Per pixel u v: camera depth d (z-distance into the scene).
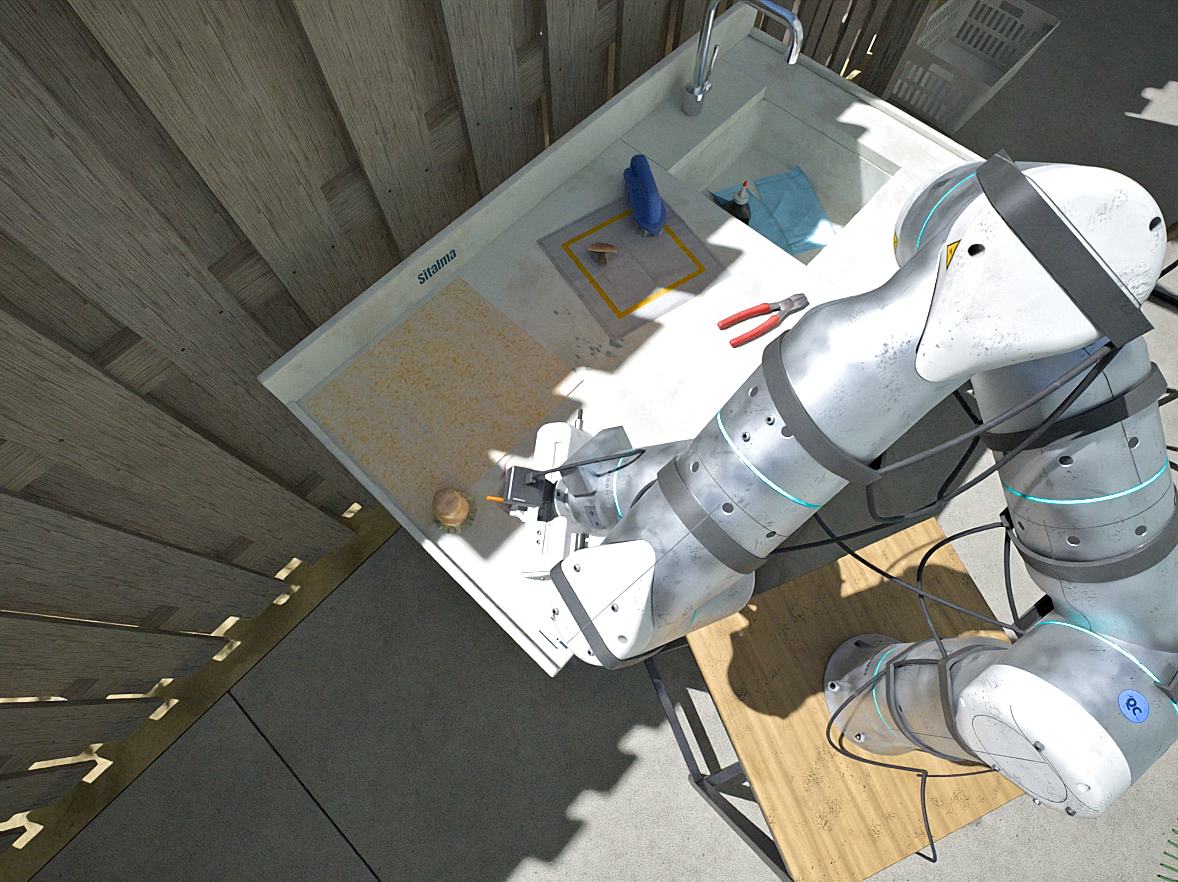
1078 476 0.406
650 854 1.543
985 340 0.323
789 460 0.394
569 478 0.650
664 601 0.470
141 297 0.841
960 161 1.208
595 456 0.652
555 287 1.090
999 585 1.798
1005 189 0.298
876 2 2.255
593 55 1.234
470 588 0.876
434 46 1.003
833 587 0.889
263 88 0.781
